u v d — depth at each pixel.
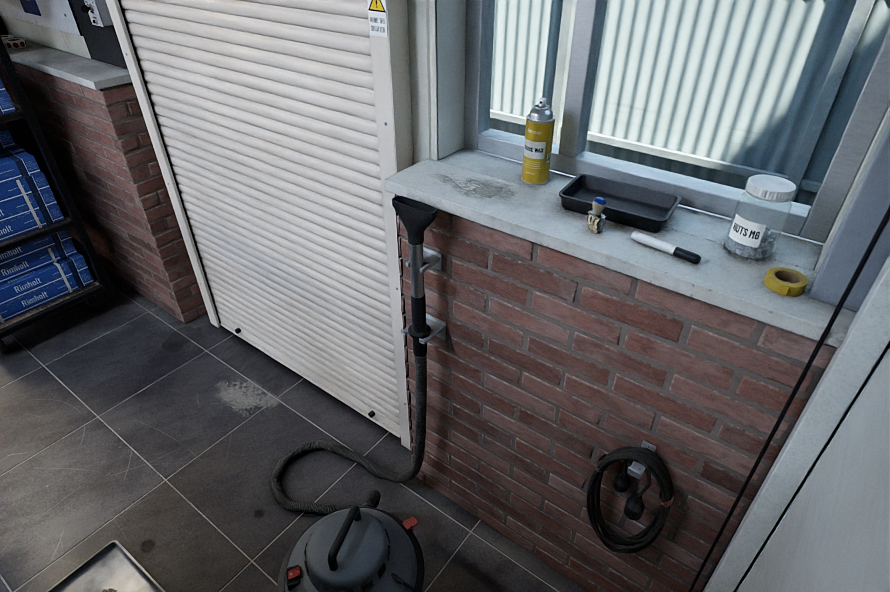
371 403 2.149
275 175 1.800
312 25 1.384
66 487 1.962
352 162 1.540
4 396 2.321
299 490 1.951
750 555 1.135
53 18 2.300
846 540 0.602
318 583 1.212
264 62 1.564
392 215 1.509
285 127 1.650
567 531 1.581
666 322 1.053
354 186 1.589
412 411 1.786
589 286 1.125
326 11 1.335
